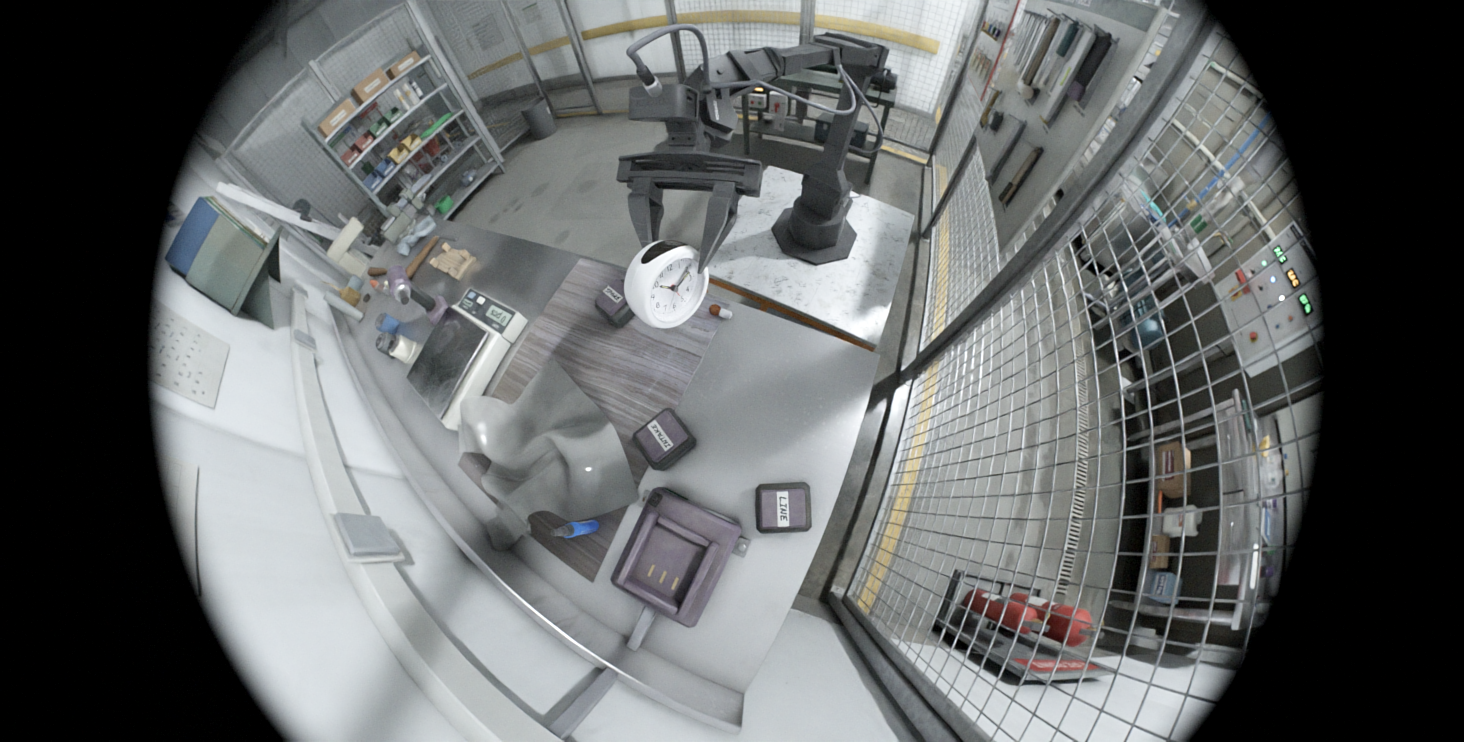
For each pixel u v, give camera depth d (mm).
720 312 587
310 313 550
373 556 177
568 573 425
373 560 174
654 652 369
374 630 124
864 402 518
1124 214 1166
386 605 144
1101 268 1688
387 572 181
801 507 408
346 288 738
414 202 918
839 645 674
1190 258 671
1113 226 1302
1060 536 1005
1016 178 630
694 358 569
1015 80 632
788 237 710
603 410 539
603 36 2887
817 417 514
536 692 204
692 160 264
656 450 451
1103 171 306
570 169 2453
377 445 425
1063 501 1077
